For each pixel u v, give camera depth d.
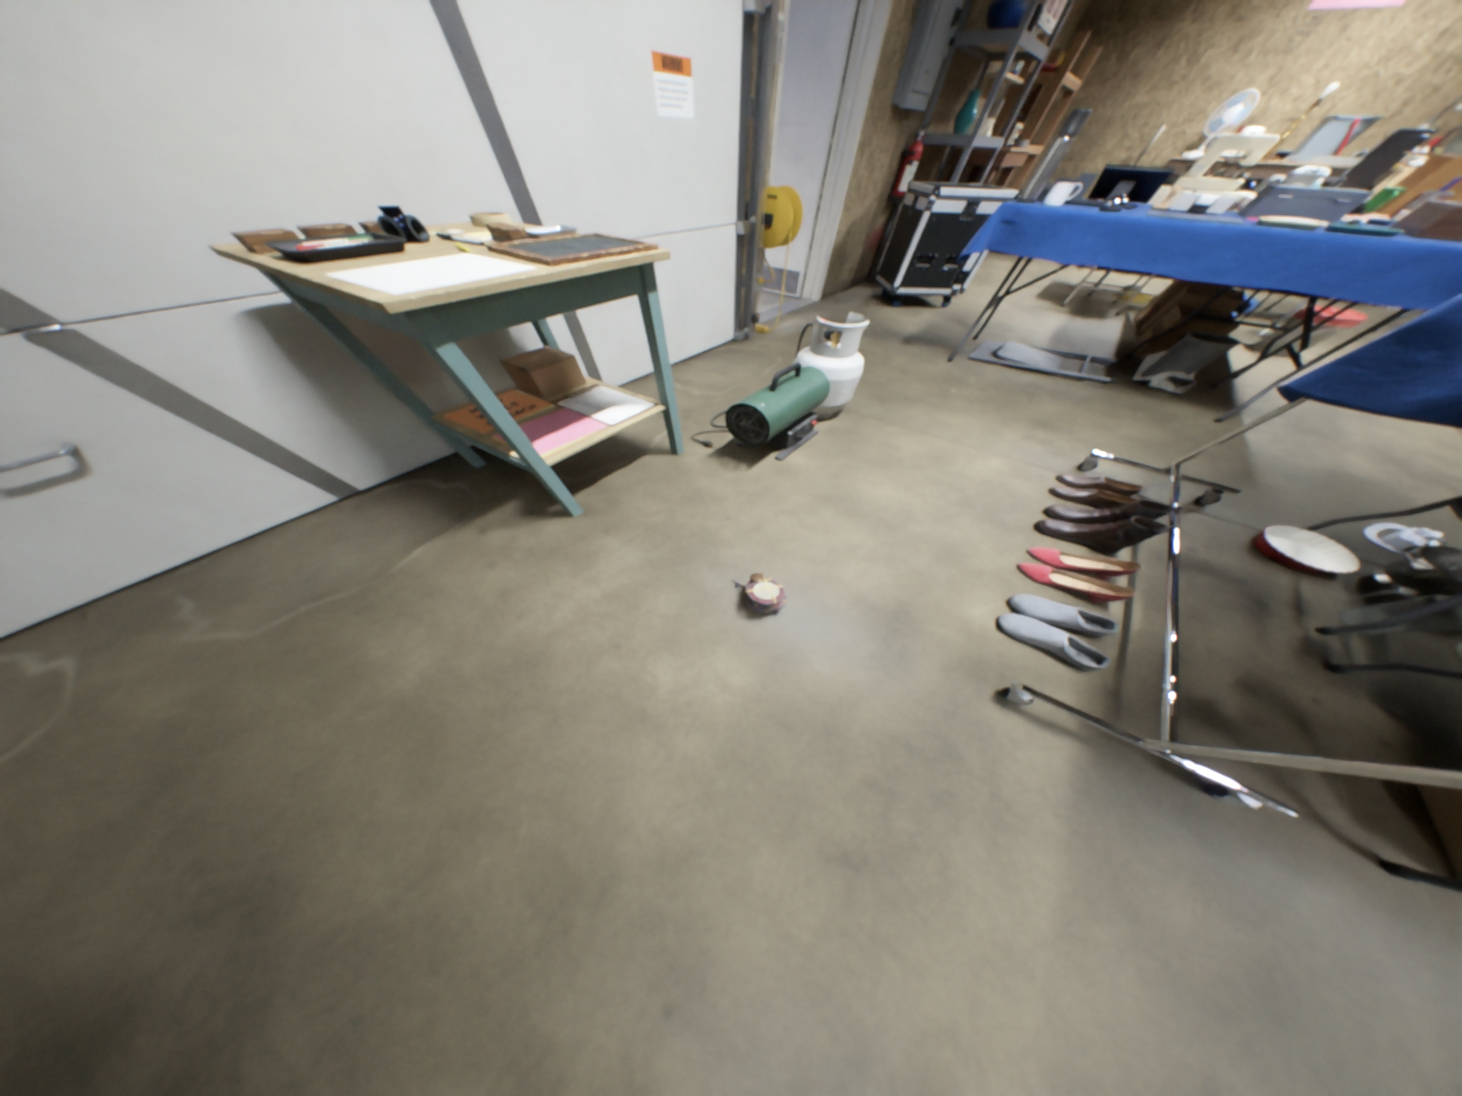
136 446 0.782
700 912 0.569
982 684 0.825
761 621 0.913
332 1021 0.490
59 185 0.569
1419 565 0.986
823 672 0.831
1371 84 2.652
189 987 0.504
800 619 0.921
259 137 0.665
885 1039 0.495
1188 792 0.698
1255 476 1.402
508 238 0.721
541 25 0.829
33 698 0.741
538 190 1.015
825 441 1.465
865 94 1.779
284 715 0.735
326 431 1.005
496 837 0.621
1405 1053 0.501
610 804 0.656
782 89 1.883
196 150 0.630
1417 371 0.644
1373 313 3.000
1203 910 0.590
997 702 0.800
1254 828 0.664
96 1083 0.453
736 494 1.232
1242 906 0.594
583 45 0.900
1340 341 2.500
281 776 0.668
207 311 0.741
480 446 1.017
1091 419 1.657
